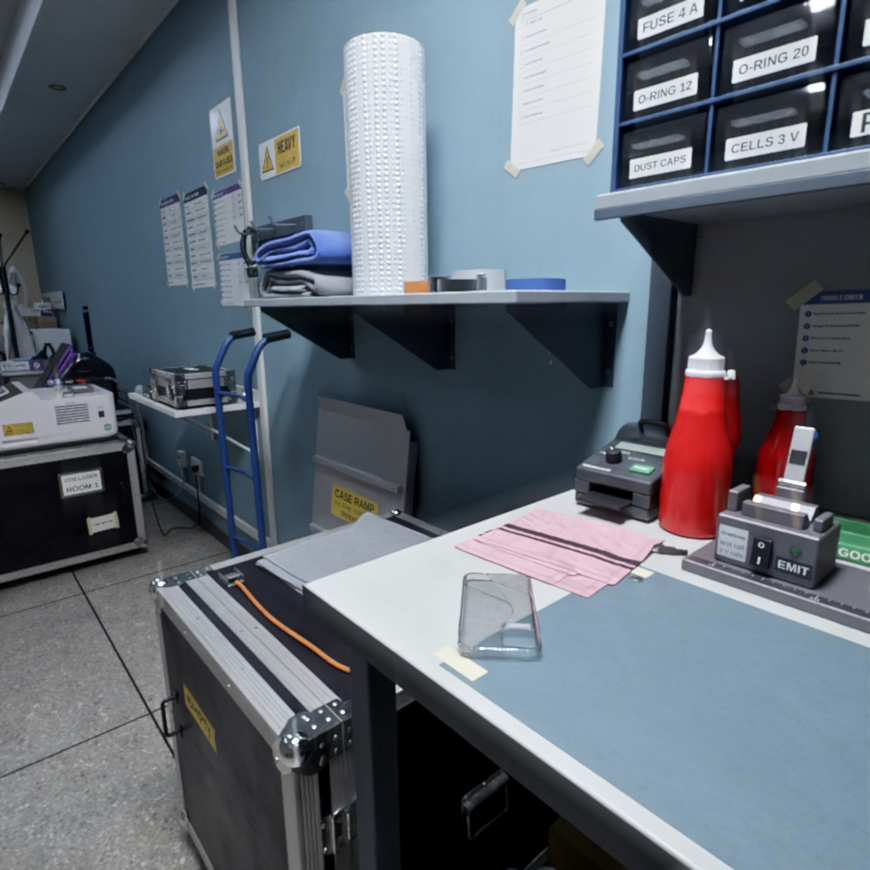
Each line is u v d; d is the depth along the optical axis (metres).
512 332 1.284
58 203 4.878
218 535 2.998
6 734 1.660
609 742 0.400
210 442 2.907
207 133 2.360
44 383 3.239
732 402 0.794
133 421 3.479
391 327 1.322
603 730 0.411
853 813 0.342
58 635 2.161
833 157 0.565
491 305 1.320
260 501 1.954
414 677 0.490
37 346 4.959
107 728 1.680
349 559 1.224
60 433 2.564
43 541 2.541
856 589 0.580
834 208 0.770
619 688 0.456
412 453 1.596
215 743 0.981
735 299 0.886
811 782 0.365
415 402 1.588
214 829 1.080
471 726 0.440
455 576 0.648
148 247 3.188
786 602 0.577
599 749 0.394
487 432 1.393
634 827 0.337
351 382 1.821
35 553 2.529
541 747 0.397
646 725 0.415
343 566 1.192
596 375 1.107
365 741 0.666
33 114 3.806
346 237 1.397
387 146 1.165
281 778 0.754
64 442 2.587
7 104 3.615
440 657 0.498
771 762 0.381
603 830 0.355
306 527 2.224
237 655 0.910
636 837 0.336
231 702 0.876
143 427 3.531
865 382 0.776
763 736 0.404
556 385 1.215
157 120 2.776
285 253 1.457
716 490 0.723
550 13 1.091
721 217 0.841
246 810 0.903
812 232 0.797
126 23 2.603
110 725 1.691
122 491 2.721
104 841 1.323
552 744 0.399
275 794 0.787
